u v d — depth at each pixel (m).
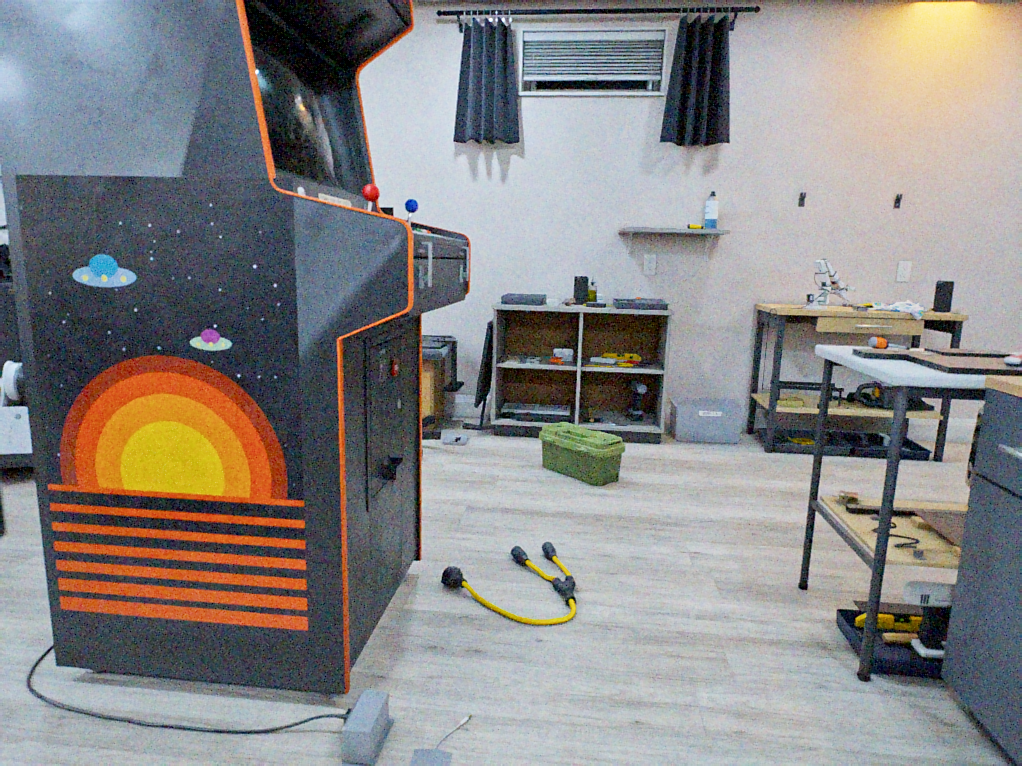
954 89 3.482
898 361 1.609
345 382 1.347
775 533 2.431
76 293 1.317
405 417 1.827
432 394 3.713
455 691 1.497
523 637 1.718
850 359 1.658
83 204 1.282
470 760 1.293
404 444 1.830
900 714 1.459
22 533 2.263
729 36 3.553
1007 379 1.318
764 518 2.573
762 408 3.889
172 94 1.225
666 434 3.799
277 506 1.353
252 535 1.371
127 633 1.448
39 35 1.232
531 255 3.875
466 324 3.990
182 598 1.416
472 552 2.208
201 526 1.380
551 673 1.572
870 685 1.558
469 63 3.692
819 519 2.577
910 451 3.399
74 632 1.463
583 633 1.744
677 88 3.496
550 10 3.533
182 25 1.201
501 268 3.907
